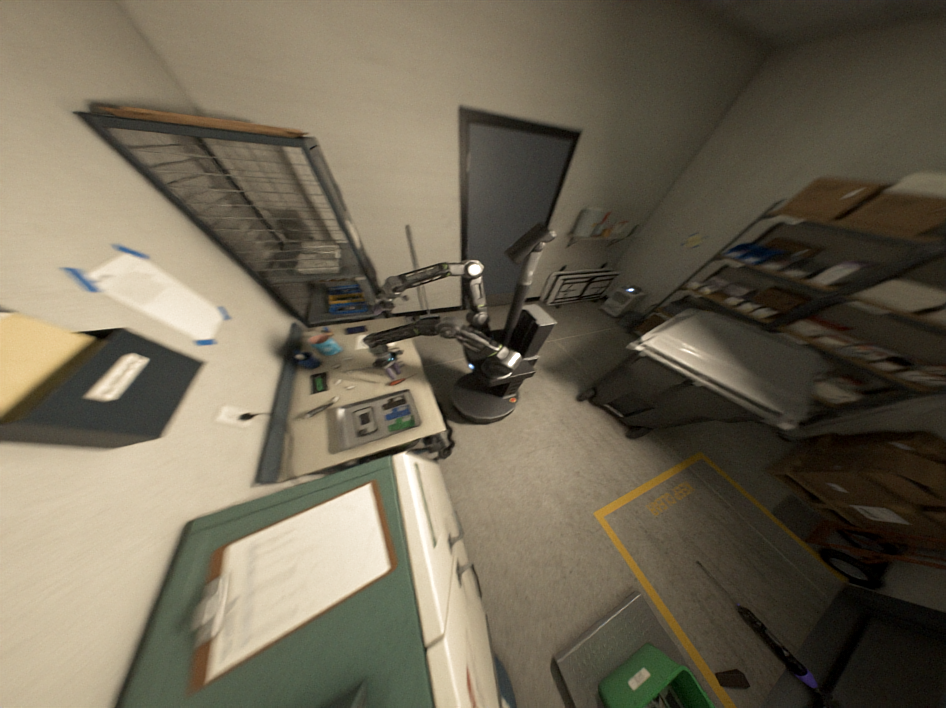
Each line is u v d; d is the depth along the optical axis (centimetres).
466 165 159.4
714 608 112.6
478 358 110.1
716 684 95.5
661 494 150.6
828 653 104.9
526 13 112.8
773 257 167.9
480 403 165.1
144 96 77.5
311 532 46.1
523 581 113.0
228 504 55.8
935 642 98.0
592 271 312.0
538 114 149.0
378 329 130.4
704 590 117.2
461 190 172.4
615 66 141.3
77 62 59.3
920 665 93.4
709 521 141.4
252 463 66.4
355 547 45.1
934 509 121.4
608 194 221.1
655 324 263.7
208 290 73.8
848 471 137.8
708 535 135.7
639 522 137.2
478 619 76.7
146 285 55.7
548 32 120.4
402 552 45.4
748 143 184.5
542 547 123.7
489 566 115.9
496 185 177.8
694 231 234.4
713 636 105.6
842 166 152.6
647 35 134.1
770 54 162.5
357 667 35.1
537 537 126.8
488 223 203.8
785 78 160.4
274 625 37.1
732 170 197.1
